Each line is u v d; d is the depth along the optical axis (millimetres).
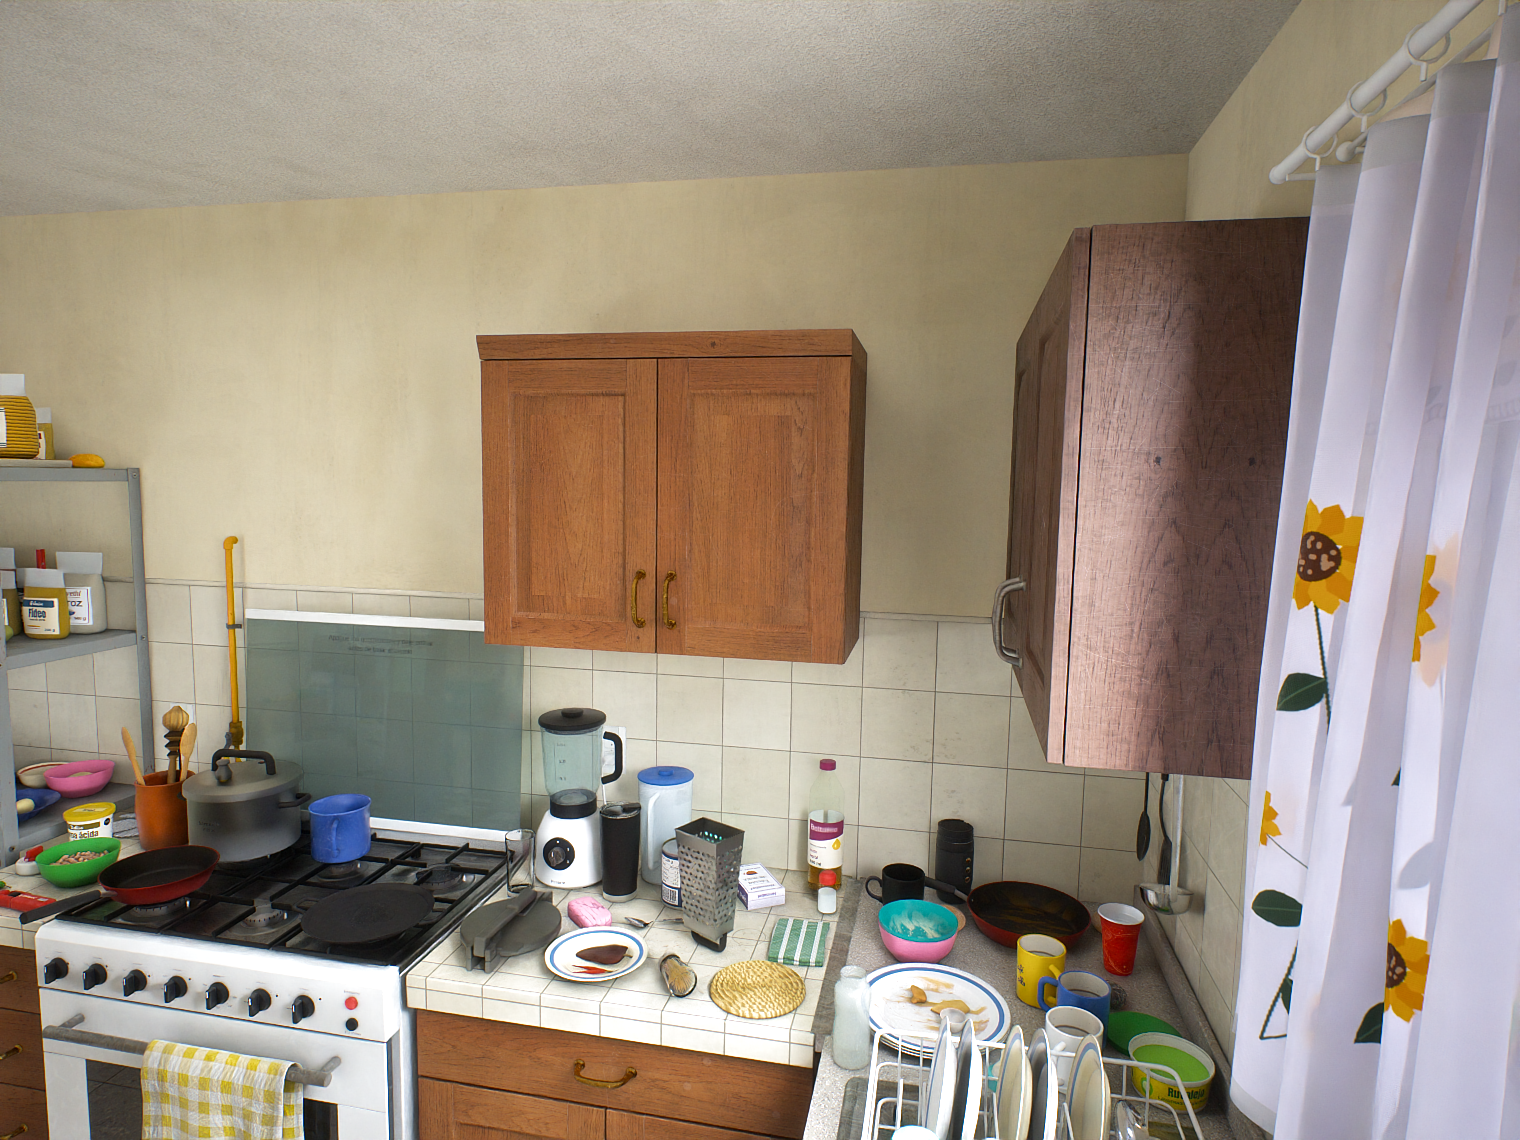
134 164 1921
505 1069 1602
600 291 2024
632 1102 1556
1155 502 1022
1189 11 1230
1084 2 1211
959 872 1887
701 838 1647
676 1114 1541
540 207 2034
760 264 1944
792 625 1697
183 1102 1593
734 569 1703
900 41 1327
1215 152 1573
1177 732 1041
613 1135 1570
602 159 1841
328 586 2240
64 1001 1723
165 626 2355
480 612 2163
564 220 2025
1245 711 1024
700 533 1715
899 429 1917
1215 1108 1292
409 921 1714
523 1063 1593
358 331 2158
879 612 1961
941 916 1732
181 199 2164
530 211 2040
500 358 1758
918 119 1611
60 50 1402
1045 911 1871
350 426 2187
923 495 1920
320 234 2154
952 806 1972
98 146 1817
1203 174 1644
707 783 2085
